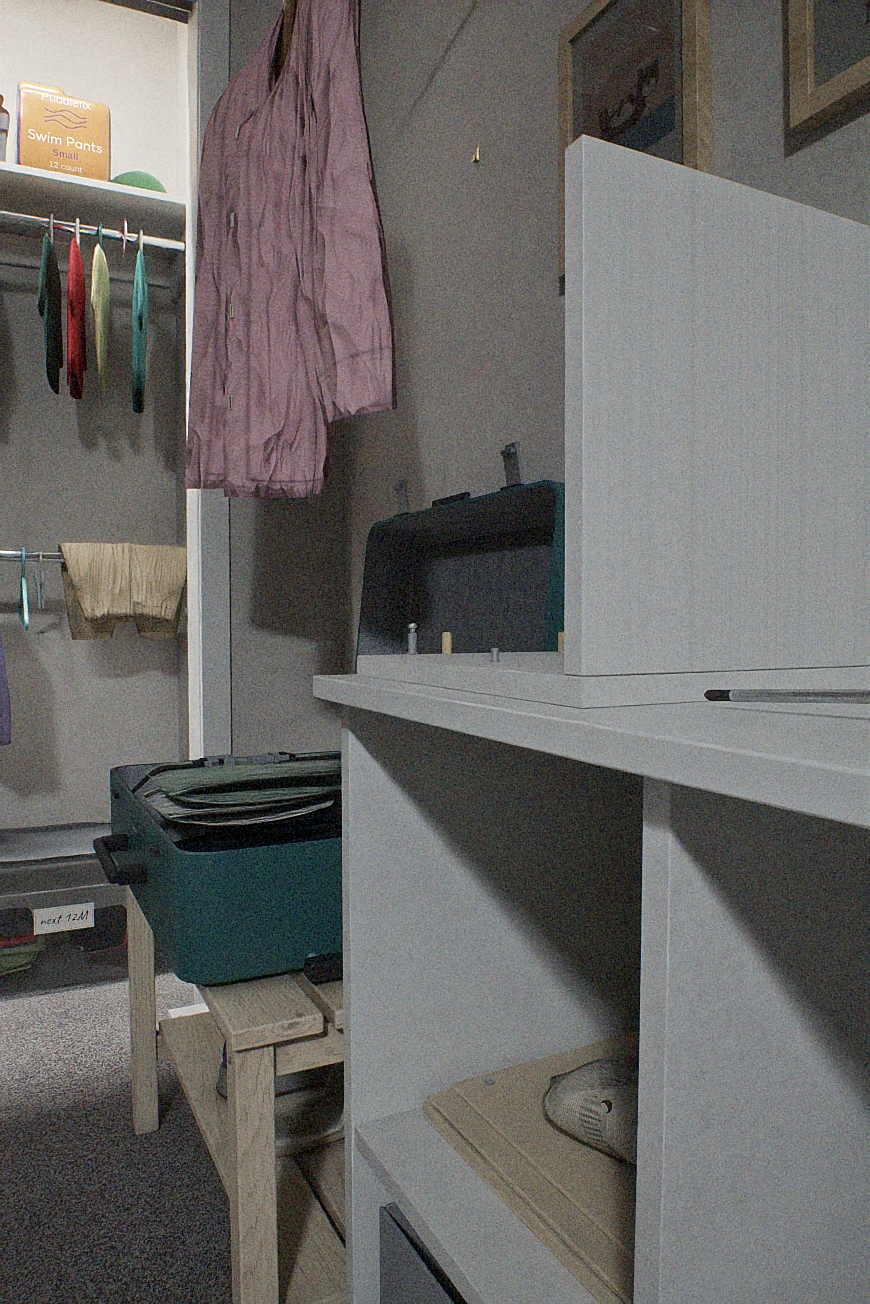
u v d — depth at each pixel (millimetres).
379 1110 719
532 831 777
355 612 1770
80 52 2232
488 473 1292
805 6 746
